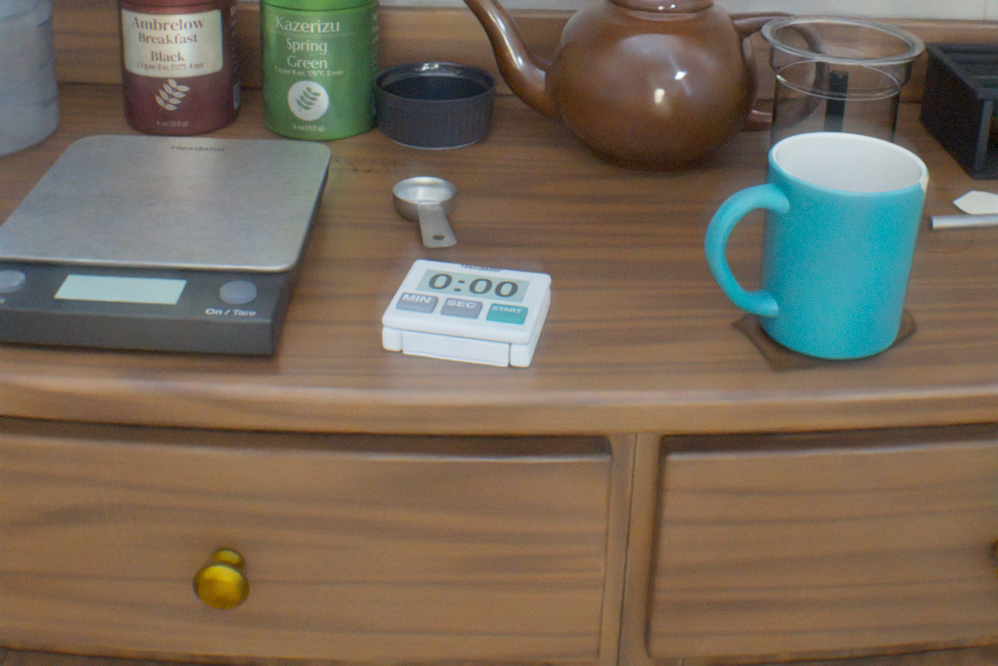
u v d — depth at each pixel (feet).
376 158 2.692
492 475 1.906
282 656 1.982
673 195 2.577
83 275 1.916
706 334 2.018
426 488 1.903
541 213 2.459
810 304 1.920
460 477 1.902
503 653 2.011
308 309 2.027
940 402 1.876
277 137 2.778
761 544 1.987
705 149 2.640
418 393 1.808
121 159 2.352
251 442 1.885
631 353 1.949
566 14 3.089
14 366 1.774
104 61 3.021
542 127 2.934
